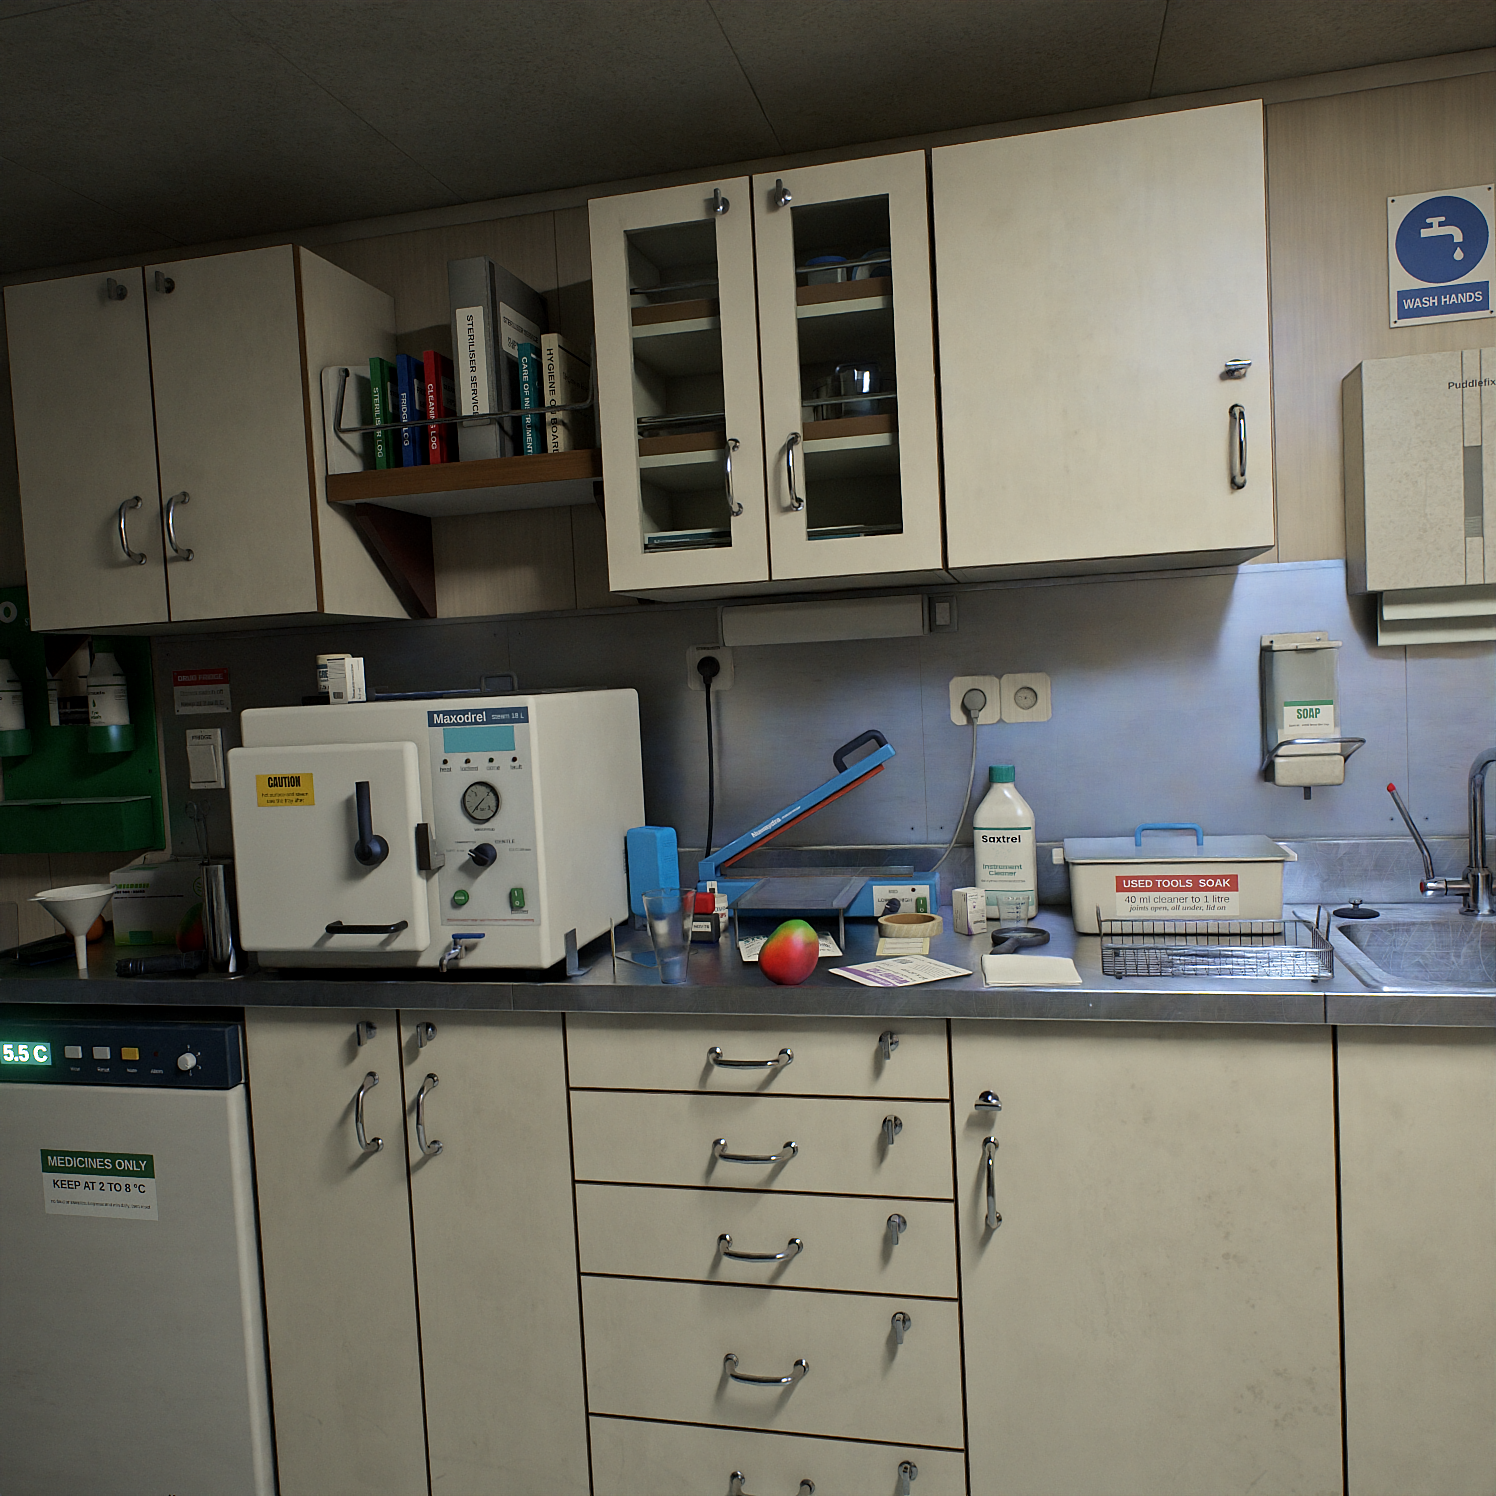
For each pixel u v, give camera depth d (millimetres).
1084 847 1917
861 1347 1617
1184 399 1702
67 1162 1868
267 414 2034
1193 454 1703
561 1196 1704
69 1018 1892
